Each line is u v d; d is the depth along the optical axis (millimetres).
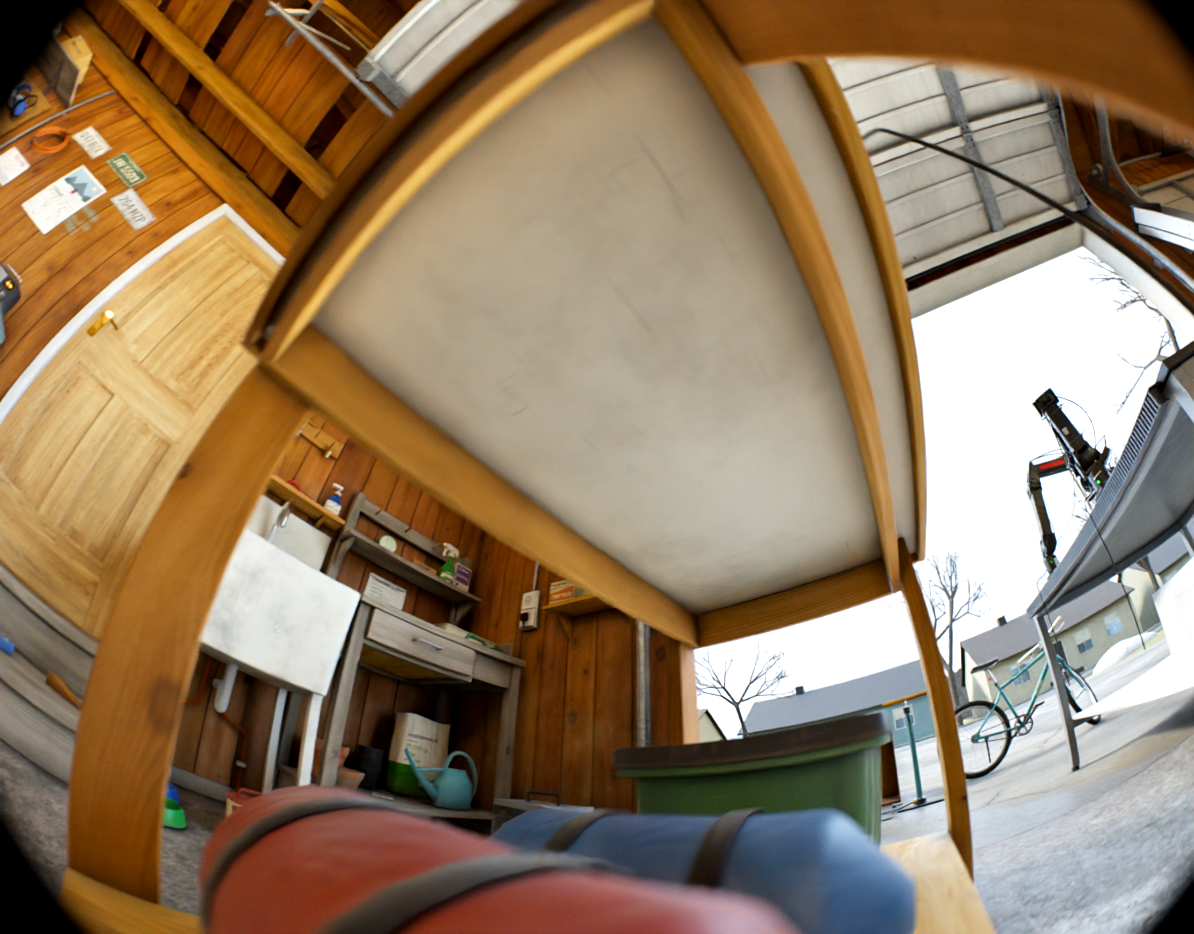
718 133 289
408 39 988
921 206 1386
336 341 447
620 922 66
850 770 328
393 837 113
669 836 222
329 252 279
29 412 484
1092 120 876
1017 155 1054
